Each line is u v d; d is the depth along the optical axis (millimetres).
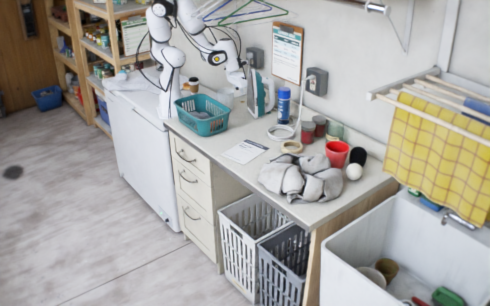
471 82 1420
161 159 2536
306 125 1994
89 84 3923
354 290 1416
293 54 2146
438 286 1670
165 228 2869
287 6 2074
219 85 2843
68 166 3557
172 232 2834
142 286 2421
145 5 3073
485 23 1310
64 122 4298
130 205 3089
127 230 2850
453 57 1462
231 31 2525
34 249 2669
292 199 1652
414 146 1297
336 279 1481
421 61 1583
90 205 3088
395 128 1343
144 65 3732
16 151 3797
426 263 1695
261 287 2137
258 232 2493
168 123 2239
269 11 2193
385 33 1673
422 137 1267
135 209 3048
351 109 1979
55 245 2708
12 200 3134
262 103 2246
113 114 3015
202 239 2491
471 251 1500
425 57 1561
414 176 1345
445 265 1617
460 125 1142
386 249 1854
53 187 3288
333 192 1648
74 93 4550
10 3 4036
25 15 4135
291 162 1808
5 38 4164
